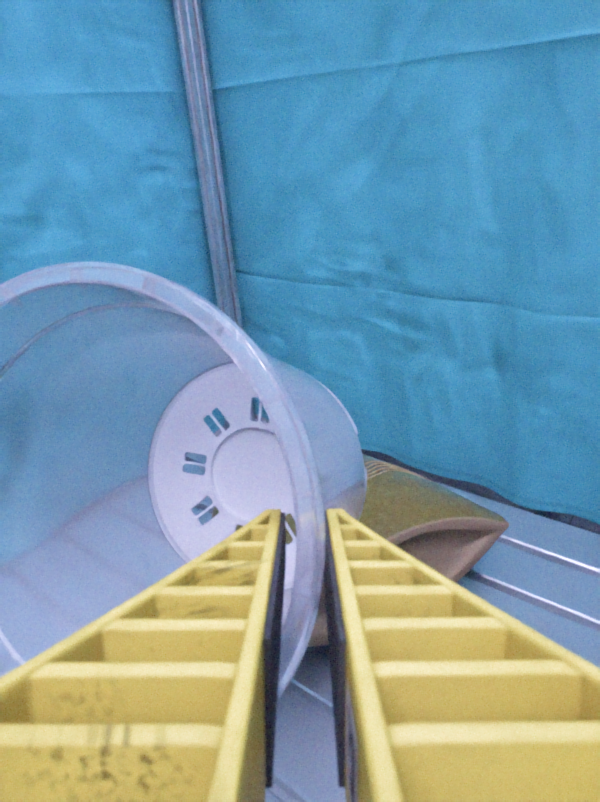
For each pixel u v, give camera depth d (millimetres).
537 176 432
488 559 491
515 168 444
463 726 57
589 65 382
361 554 116
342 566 103
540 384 492
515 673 67
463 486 1027
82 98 499
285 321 656
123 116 533
